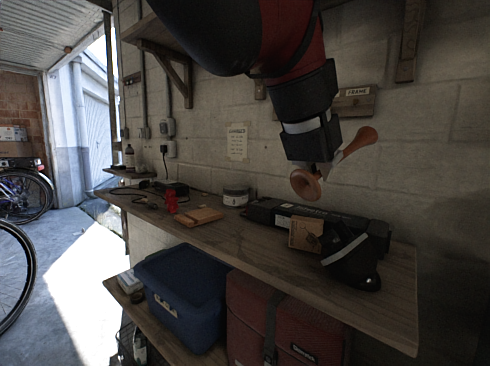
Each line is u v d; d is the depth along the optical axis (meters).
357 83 0.558
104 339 1.199
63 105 3.220
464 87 0.439
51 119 3.123
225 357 0.698
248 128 0.797
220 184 0.926
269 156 0.753
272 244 0.505
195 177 1.030
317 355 0.451
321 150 0.300
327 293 0.345
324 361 0.445
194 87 0.959
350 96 0.558
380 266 0.425
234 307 0.591
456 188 0.464
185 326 0.694
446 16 0.443
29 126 3.291
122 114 1.448
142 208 0.742
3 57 2.562
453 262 0.481
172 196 0.693
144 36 0.758
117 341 0.991
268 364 0.535
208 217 0.626
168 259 0.910
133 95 1.321
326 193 0.642
